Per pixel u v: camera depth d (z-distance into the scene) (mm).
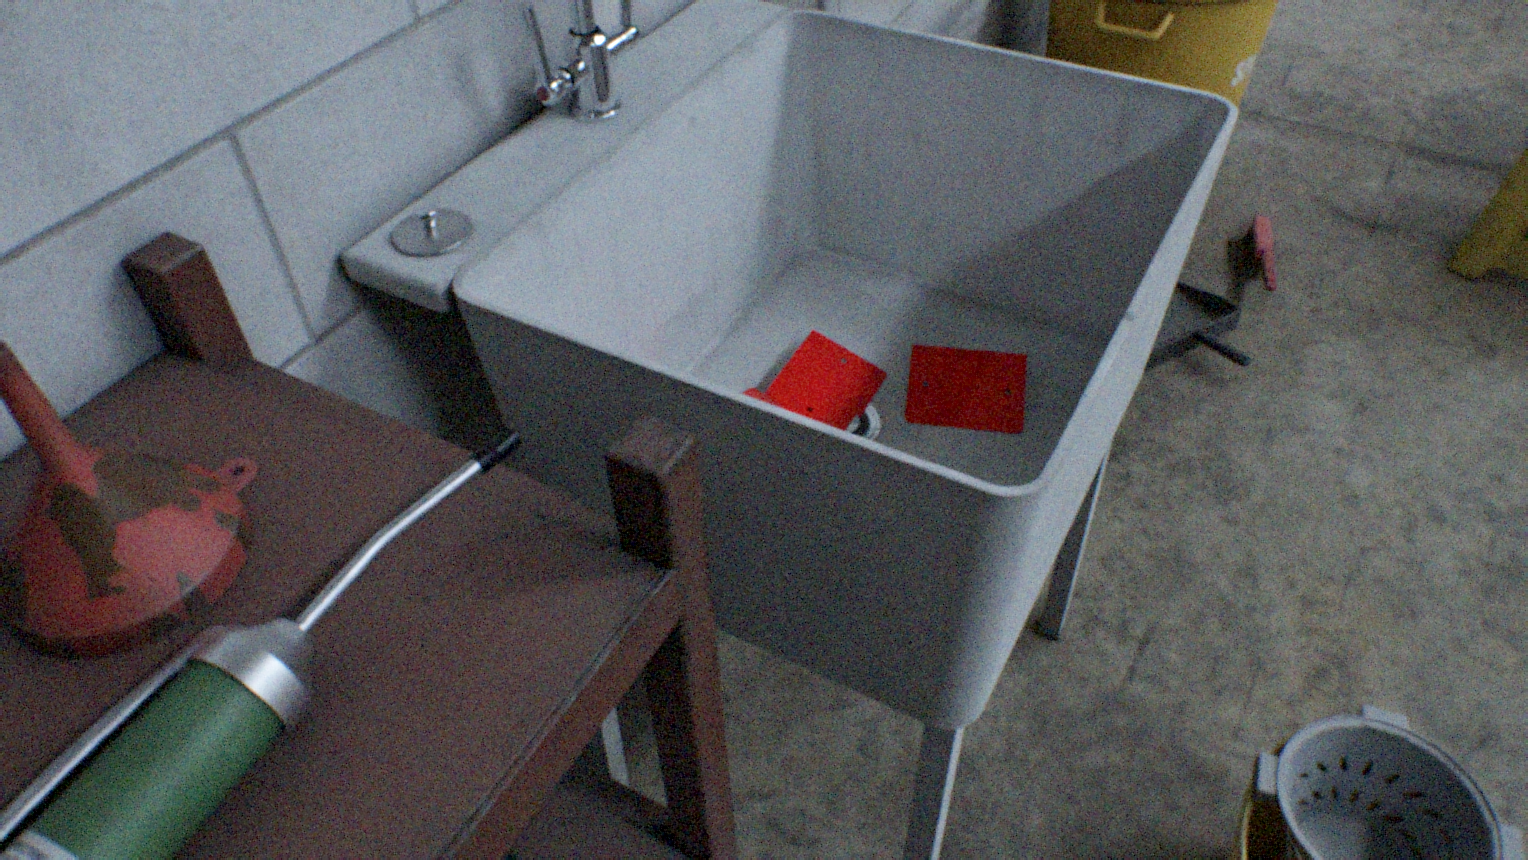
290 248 902
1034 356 1292
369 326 1010
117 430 758
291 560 671
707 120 1176
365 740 581
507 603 643
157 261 763
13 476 729
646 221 1129
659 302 1195
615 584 651
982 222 1309
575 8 1027
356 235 960
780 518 870
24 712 599
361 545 678
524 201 990
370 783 563
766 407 787
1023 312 1348
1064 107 1178
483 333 907
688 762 823
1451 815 1210
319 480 719
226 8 783
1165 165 1159
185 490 653
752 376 1279
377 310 1012
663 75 1158
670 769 848
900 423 1216
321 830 546
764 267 1391
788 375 1233
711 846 912
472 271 922
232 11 788
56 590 609
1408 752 1242
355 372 1013
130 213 770
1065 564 1559
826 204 1407
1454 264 2311
